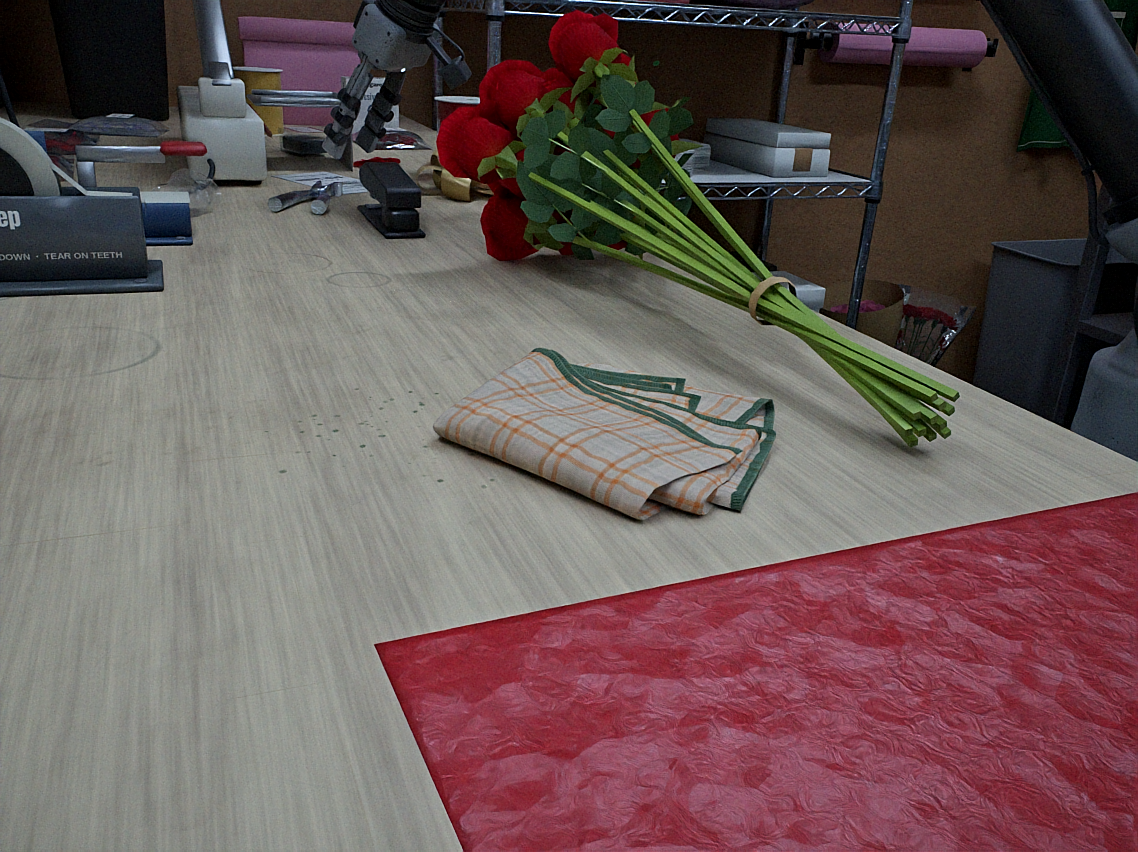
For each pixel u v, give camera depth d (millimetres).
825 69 2457
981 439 542
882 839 267
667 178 851
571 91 817
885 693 326
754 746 298
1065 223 2935
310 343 633
